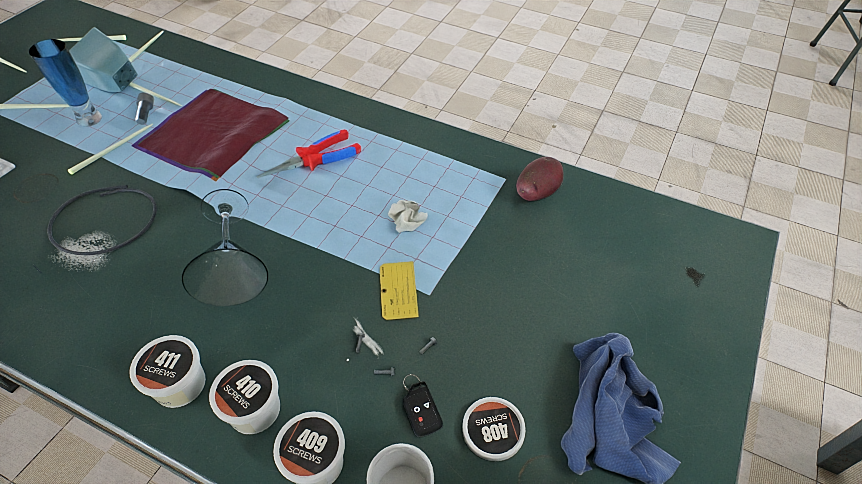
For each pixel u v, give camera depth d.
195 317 0.888
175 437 0.773
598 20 2.912
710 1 3.027
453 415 0.794
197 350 0.787
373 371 0.834
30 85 1.237
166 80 1.254
